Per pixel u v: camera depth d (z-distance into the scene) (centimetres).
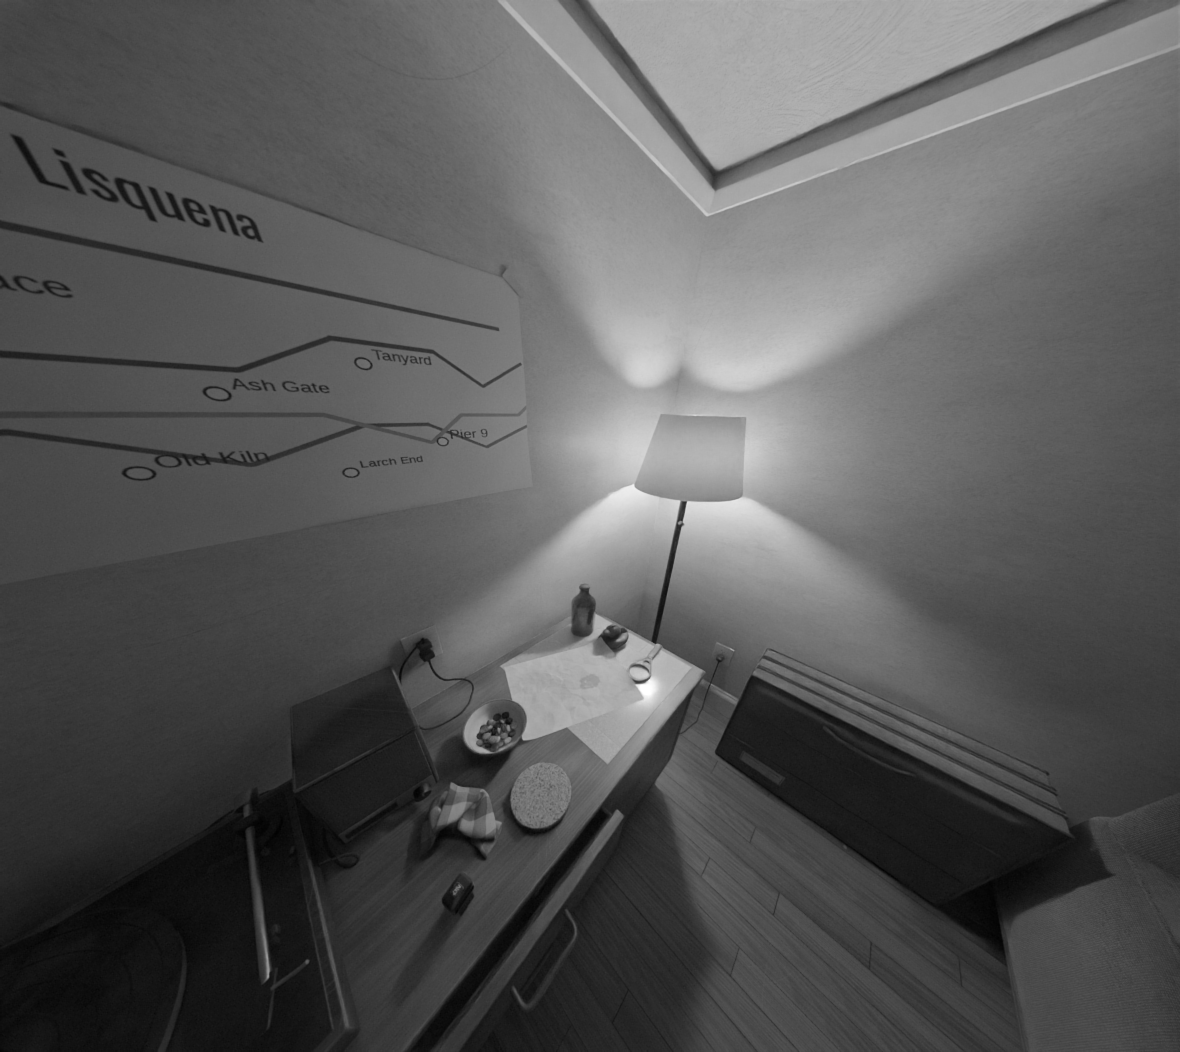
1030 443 61.4
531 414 66.8
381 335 44.0
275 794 48.7
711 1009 68.7
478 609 76.6
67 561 32.8
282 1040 30.1
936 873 80.9
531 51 44.5
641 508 115.4
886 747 78.7
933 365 66.1
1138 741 65.1
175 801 47.3
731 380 91.9
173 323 32.0
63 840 40.4
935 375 66.4
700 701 142.3
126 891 38.7
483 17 39.9
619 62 53.4
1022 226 54.4
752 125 64.8
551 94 48.1
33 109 24.4
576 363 70.2
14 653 32.7
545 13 42.8
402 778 49.0
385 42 35.2
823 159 65.3
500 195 48.3
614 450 91.5
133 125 27.2
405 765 48.3
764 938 78.3
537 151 49.6
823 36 49.3
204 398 35.2
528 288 56.5
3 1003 30.4
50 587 32.8
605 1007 68.5
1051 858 70.3
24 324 27.0
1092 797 72.3
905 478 74.7
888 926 80.9
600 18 48.0
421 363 48.7
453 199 44.4
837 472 82.9
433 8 36.7
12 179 24.6
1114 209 48.9
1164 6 42.4
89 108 25.7
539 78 46.3
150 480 34.5
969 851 74.2
